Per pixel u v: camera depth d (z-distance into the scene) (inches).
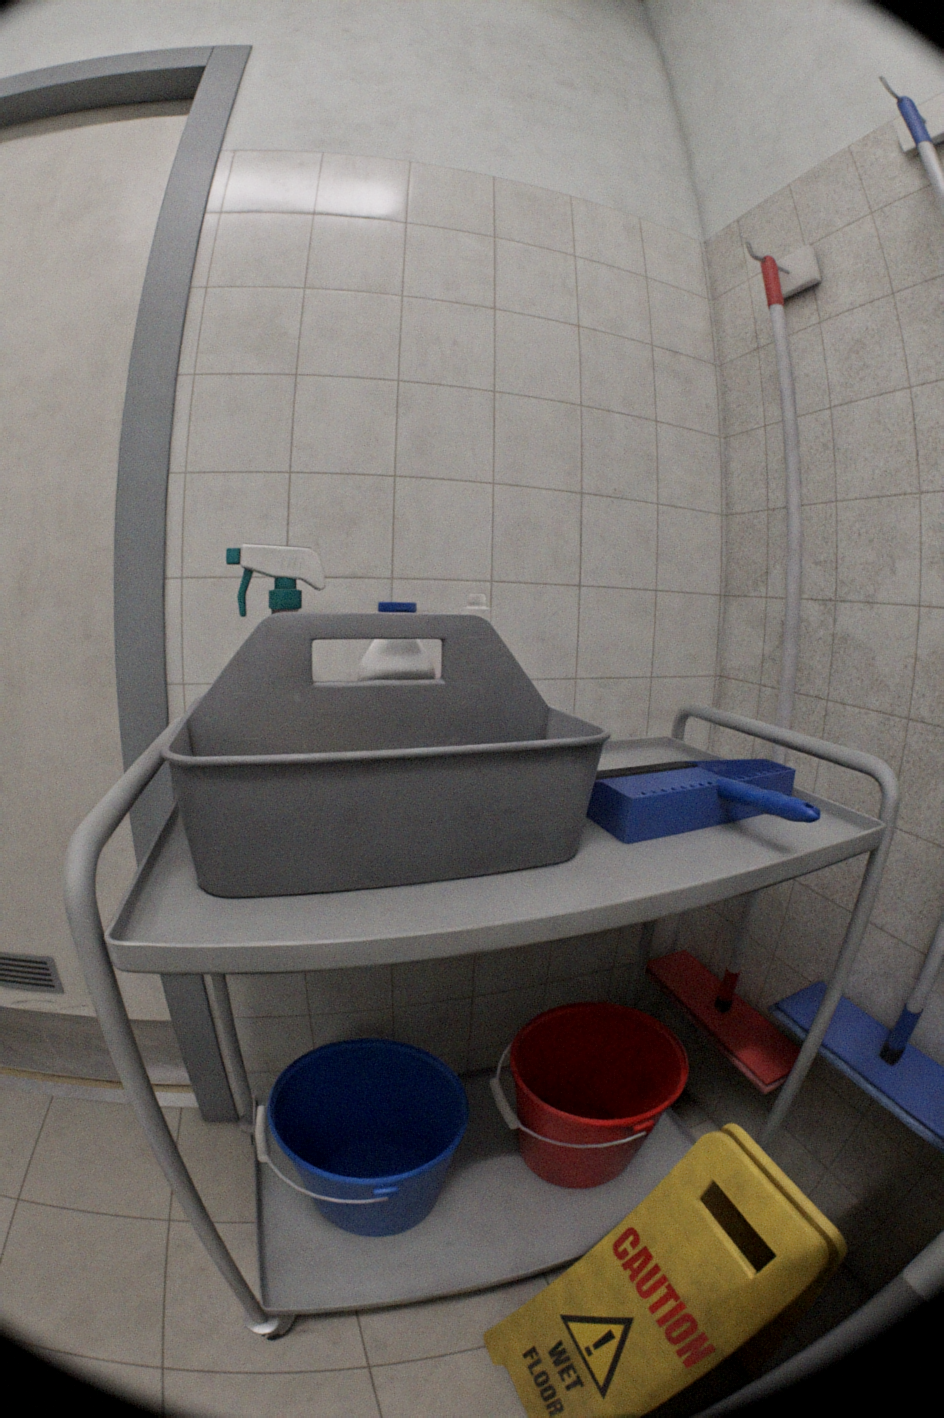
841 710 27.40
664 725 37.56
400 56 25.67
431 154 27.93
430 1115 26.17
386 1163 25.83
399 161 27.56
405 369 30.03
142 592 27.84
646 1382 8.26
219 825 14.49
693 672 37.62
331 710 19.58
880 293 20.51
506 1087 32.86
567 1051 30.75
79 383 28.15
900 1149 16.82
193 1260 20.05
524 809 17.27
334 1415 10.71
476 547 32.54
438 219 28.92
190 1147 29.82
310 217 27.02
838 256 22.41
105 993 11.15
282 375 28.39
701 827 20.77
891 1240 14.02
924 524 21.24
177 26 20.65
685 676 37.48
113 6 18.21
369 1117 27.53
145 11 19.31
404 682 20.28
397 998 35.42
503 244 30.17
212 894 15.30
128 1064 11.48
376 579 31.37
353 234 27.87
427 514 31.57
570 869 17.90
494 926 13.34
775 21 17.27
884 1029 20.48
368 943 12.56
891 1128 18.03
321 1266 17.95
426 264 29.27
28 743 30.36
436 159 28.08
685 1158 13.86
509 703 21.59
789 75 19.22
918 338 19.10
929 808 21.11
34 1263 15.40
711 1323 8.51
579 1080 30.75
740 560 35.62
